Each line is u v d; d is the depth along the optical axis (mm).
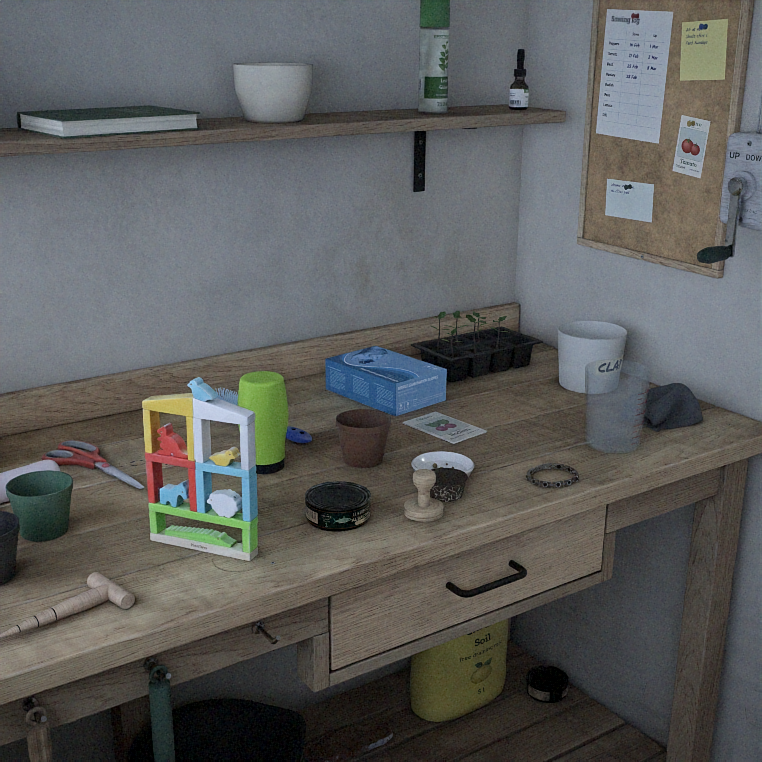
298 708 2172
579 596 2198
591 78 1898
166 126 1513
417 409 1782
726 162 1640
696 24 1698
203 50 1679
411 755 1994
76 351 1696
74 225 1639
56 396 1674
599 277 1991
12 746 1825
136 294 1727
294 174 1831
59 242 1633
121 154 1650
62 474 1358
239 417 1224
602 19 1858
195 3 1651
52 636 1121
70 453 1559
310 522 1367
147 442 1285
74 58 1571
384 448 1553
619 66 1844
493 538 1395
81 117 1441
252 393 1479
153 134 1490
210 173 1742
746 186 1601
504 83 2033
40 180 1591
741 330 1746
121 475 1494
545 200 2074
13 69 1527
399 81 1899
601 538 1591
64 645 1105
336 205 1895
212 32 1679
